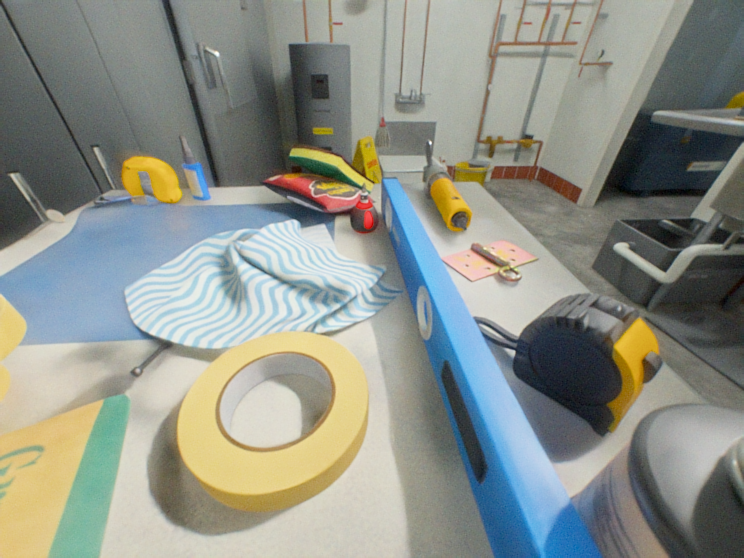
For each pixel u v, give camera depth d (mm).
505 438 168
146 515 190
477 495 190
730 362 1465
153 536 182
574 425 235
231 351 259
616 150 2753
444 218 489
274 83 2994
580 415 235
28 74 1026
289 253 382
